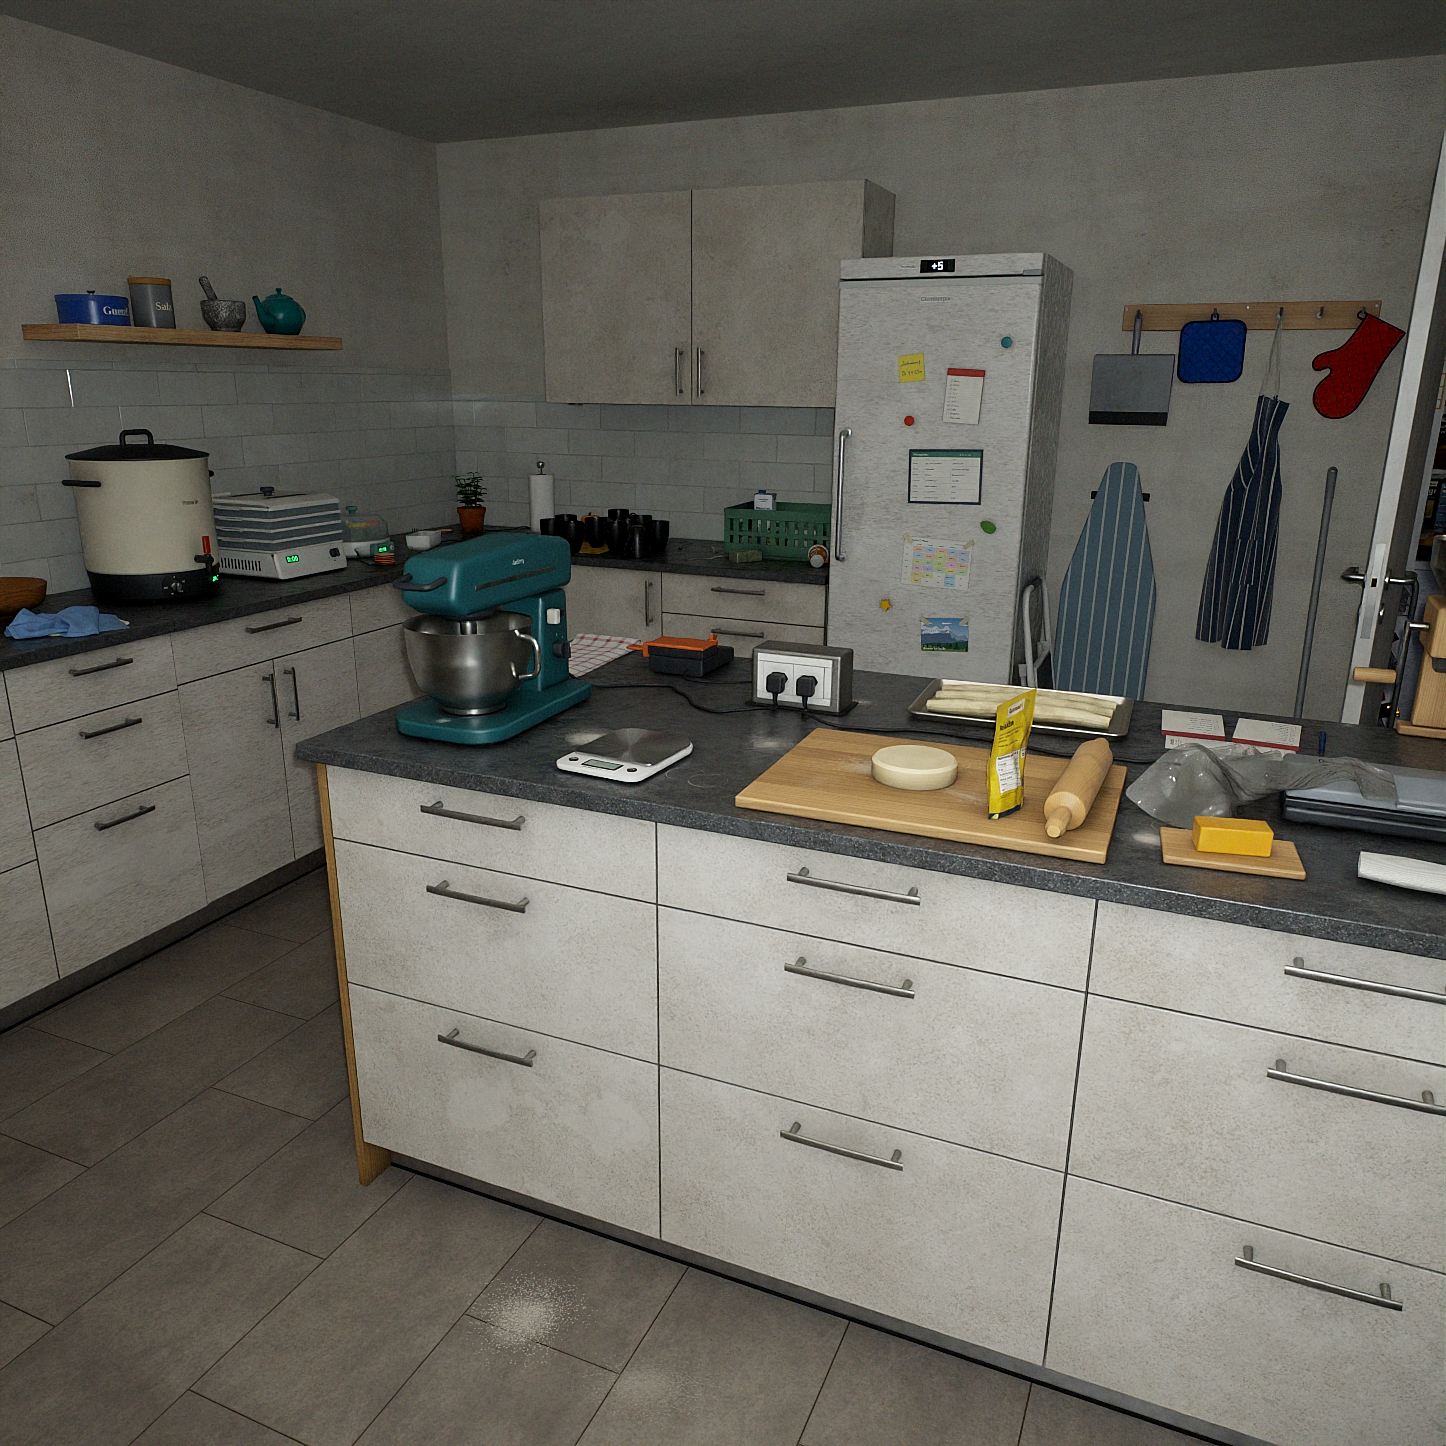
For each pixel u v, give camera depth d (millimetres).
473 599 1893
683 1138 1857
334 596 3463
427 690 1947
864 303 3361
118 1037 2707
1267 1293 1518
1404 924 1319
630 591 3997
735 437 4313
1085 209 3641
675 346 3946
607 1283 1982
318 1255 2040
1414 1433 1487
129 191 3321
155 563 3072
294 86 3636
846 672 2142
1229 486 3626
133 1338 1860
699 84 3569
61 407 3207
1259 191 3439
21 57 2991
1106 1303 1621
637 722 2075
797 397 3820
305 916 3325
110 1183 2217
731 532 4031
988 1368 1817
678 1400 1756
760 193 3690
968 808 1618
